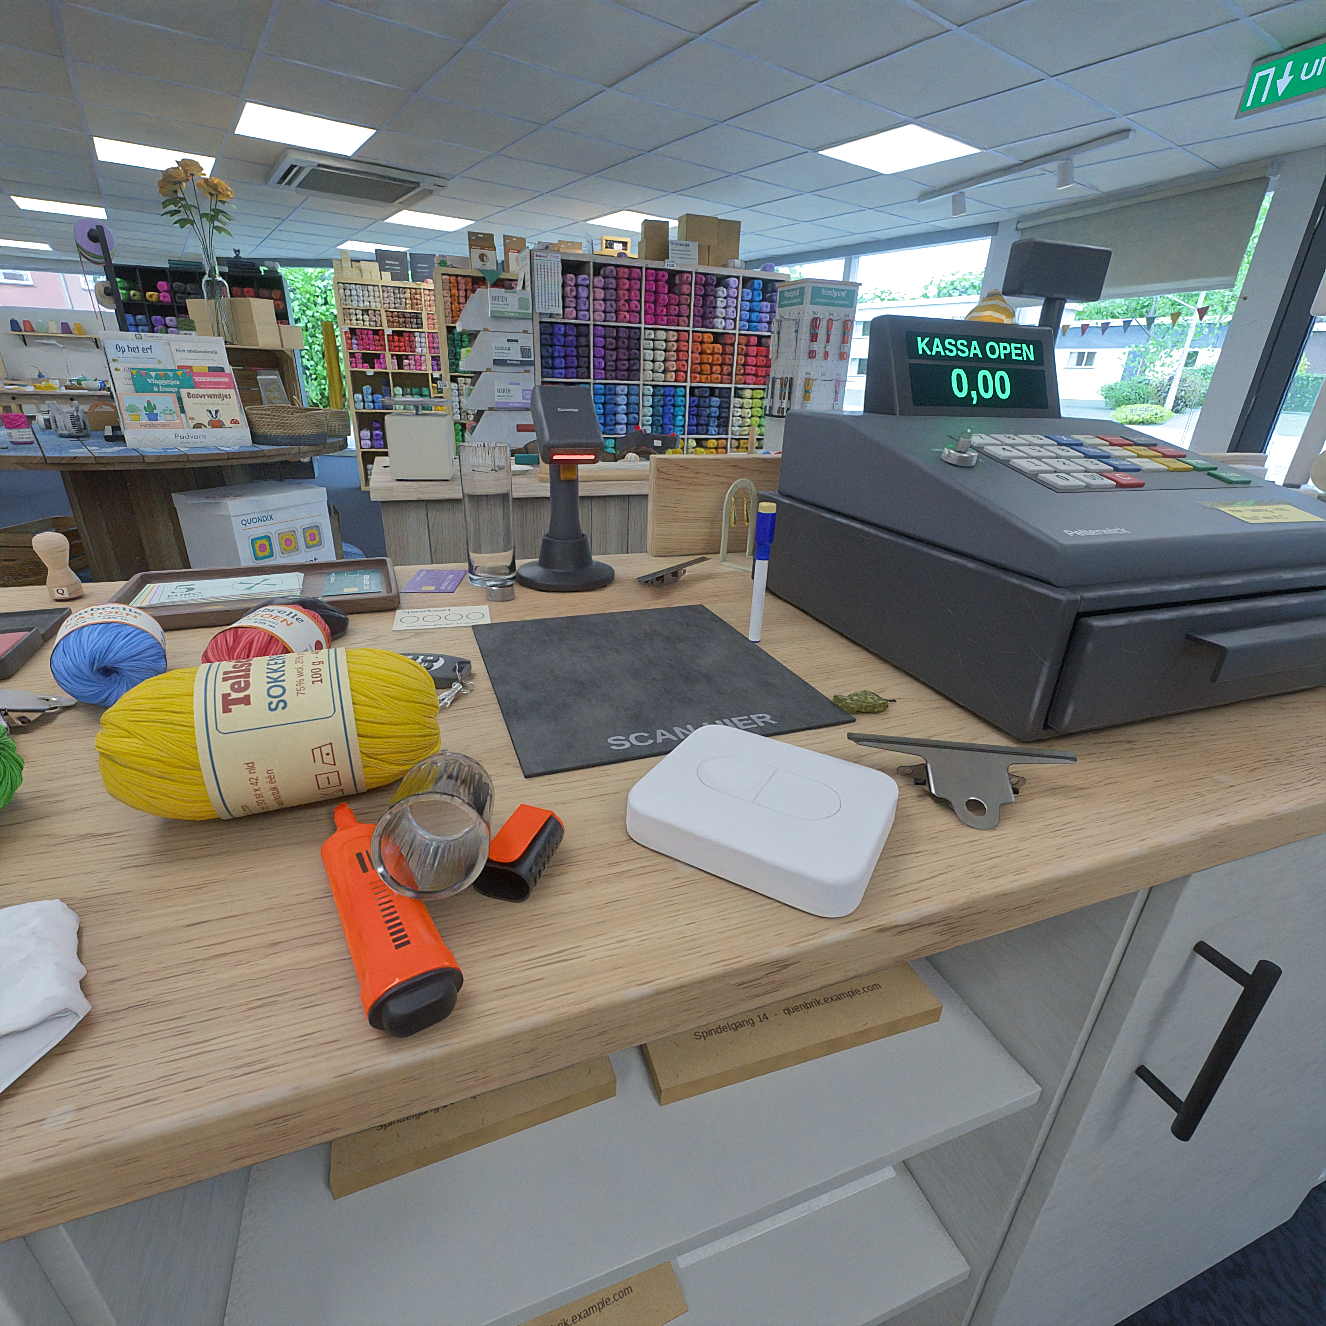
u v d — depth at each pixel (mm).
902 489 528
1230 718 490
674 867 320
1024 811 373
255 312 3564
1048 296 691
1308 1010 603
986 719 461
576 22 2328
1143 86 2647
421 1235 431
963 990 610
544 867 304
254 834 331
